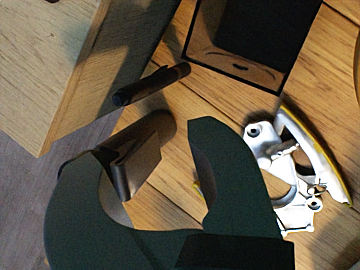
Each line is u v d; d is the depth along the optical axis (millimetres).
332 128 298
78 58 302
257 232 103
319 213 330
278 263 92
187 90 337
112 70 398
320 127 302
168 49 329
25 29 310
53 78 317
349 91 283
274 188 339
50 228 126
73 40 295
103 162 240
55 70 313
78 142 1399
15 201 1690
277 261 93
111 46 355
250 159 129
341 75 281
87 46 301
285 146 306
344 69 278
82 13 282
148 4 366
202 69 323
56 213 133
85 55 309
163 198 395
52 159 1490
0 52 330
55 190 150
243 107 321
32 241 1754
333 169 298
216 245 101
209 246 101
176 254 104
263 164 314
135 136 288
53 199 143
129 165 239
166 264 102
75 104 372
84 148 1399
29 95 336
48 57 311
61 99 325
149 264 103
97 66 358
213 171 128
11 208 1722
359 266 316
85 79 354
